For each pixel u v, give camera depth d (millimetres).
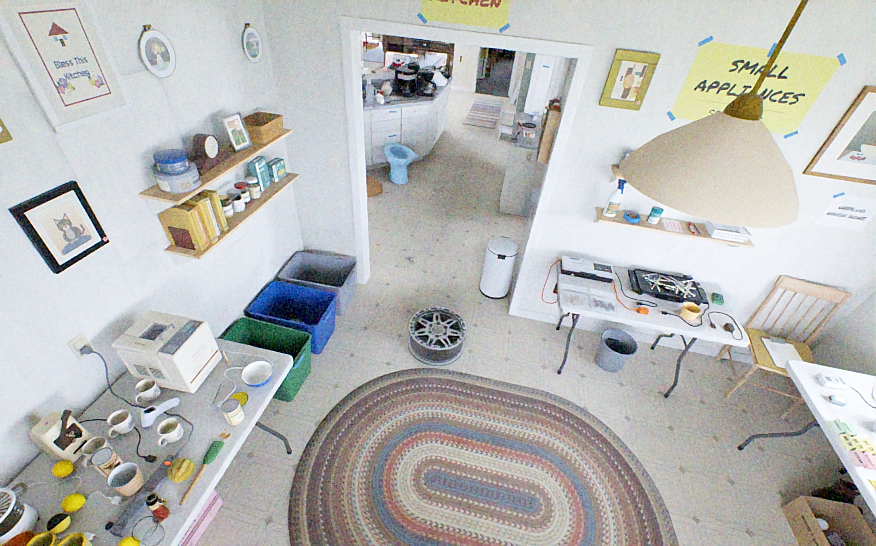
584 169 2655
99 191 1696
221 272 2585
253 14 2408
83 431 1641
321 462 2426
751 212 806
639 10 2081
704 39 2096
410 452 2518
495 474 2451
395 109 5355
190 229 2018
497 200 5321
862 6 1892
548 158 2795
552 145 2703
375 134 5407
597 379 3095
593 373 3139
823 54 2030
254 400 1914
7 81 1322
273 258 3179
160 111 1911
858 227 2505
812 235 2598
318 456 2454
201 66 2099
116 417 1735
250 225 2794
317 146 2982
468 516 2253
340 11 2388
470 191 5469
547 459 2551
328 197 3248
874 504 1758
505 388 2956
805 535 2246
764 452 2715
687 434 2778
